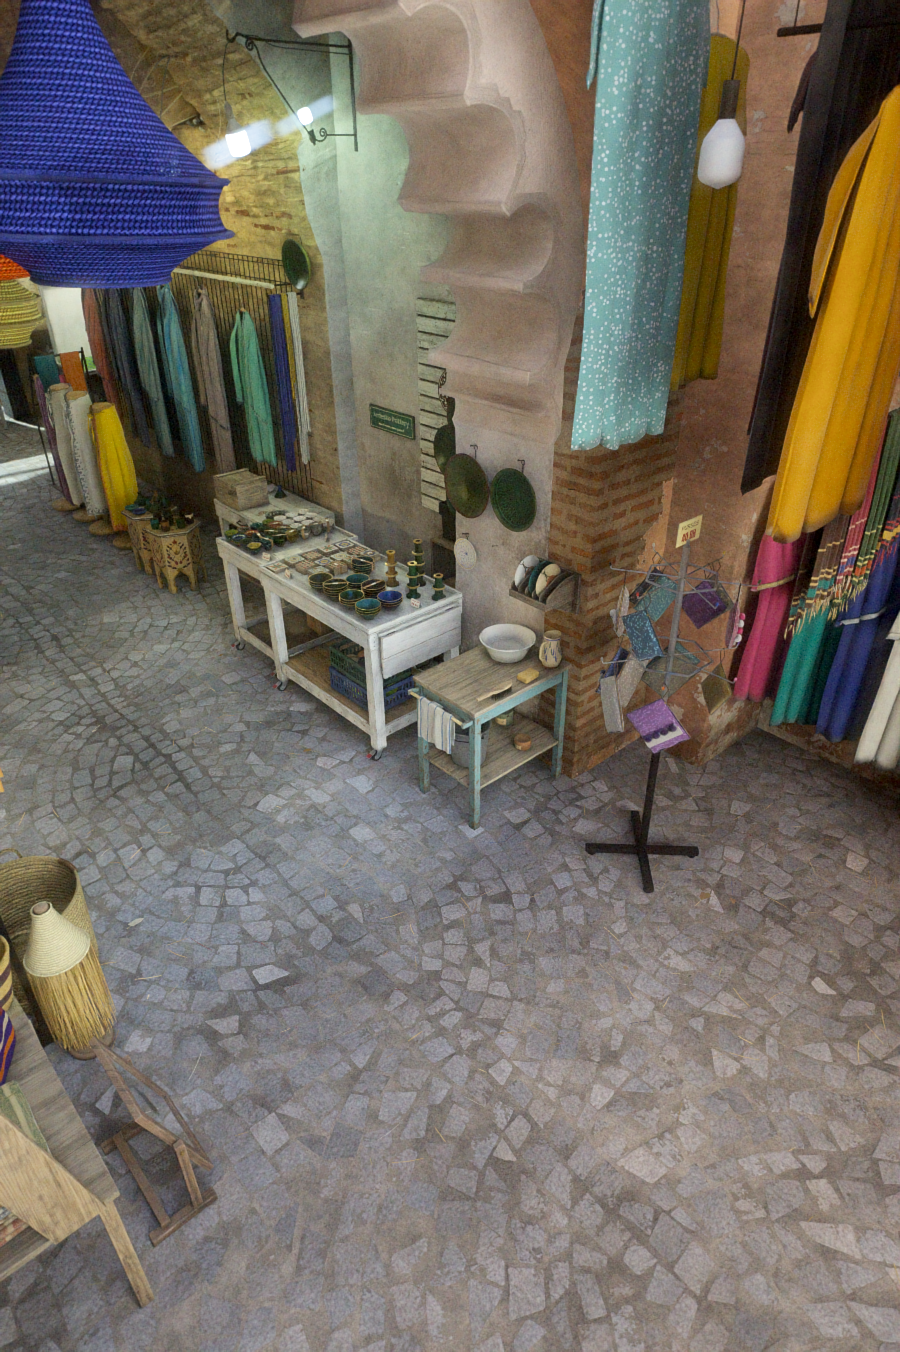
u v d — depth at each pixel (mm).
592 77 2295
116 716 5146
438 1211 2710
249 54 4493
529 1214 2701
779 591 4043
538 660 4244
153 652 5807
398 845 4152
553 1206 2718
